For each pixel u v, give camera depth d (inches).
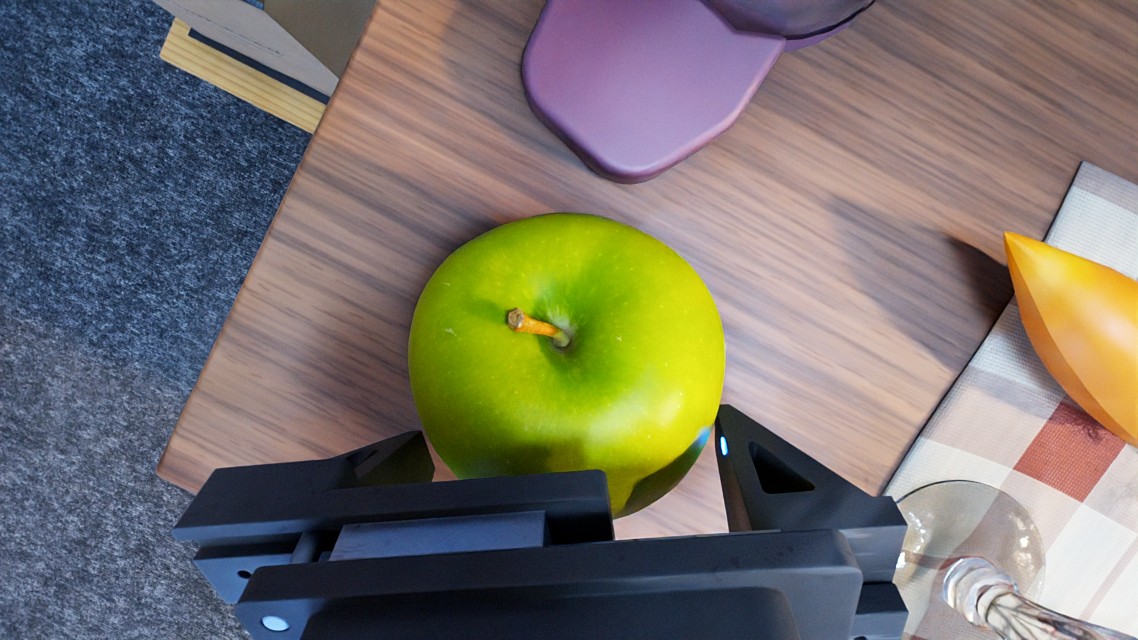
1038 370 9.07
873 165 8.79
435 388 5.54
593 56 7.80
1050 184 8.88
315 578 4.00
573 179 8.71
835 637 4.01
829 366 9.05
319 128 8.57
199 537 4.62
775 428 9.11
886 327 9.01
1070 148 8.84
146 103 38.58
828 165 8.78
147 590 41.48
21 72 38.23
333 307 8.79
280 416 8.92
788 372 9.04
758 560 3.68
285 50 21.55
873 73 8.67
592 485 4.37
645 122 7.89
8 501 40.69
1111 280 7.49
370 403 8.93
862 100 8.70
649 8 7.76
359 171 8.63
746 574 3.64
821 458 9.17
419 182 8.66
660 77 7.84
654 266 5.61
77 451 40.49
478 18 8.47
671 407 5.29
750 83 7.88
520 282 5.70
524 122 8.62
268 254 8.70
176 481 8.98
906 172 8.81
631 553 3.84
